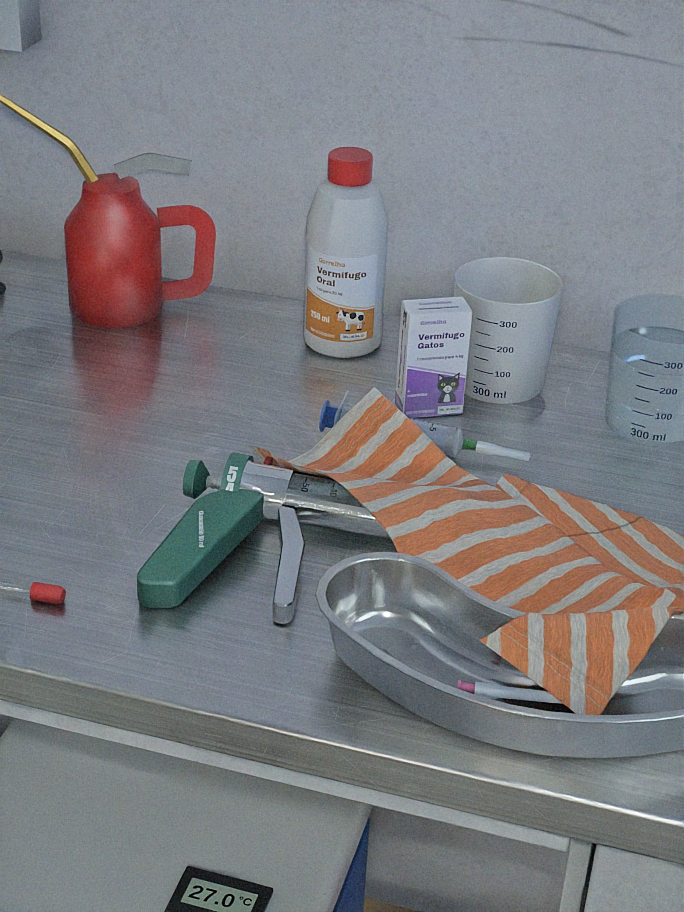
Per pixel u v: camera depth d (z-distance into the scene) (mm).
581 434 1078
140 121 1239
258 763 856
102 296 1172
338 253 1112
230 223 1264
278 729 806
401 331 1067
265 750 816
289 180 1227
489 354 1089
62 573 914
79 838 1241
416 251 1227
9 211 1321
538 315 1073
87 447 1037
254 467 955
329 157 1098
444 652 860
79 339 1171
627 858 814
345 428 1028
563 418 1097
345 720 813
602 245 1178
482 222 1197
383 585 878
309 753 808
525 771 785
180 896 1186
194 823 1260
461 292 1082
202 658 852
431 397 1081
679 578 918
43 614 880
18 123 1273
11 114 1271
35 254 1336
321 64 1169
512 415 1098
